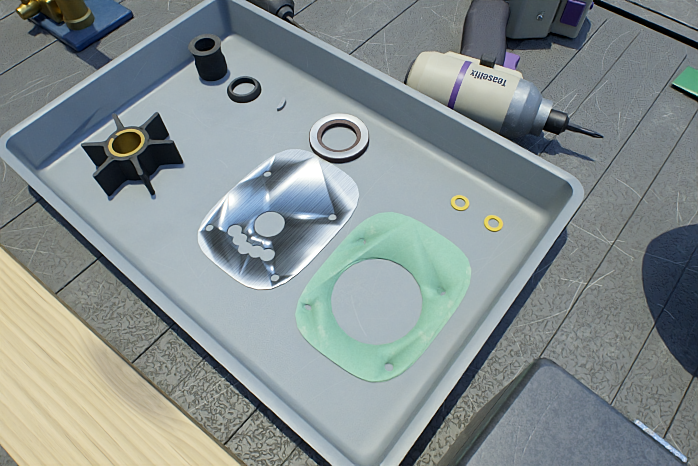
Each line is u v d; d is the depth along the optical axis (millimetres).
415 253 413
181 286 403
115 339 385
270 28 515
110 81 481
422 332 377
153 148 448
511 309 393
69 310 361
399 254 412
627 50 547
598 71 533
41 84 538
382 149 473
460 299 391
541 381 234
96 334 356
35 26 593
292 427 302
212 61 507
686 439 338
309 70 518
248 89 520
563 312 391
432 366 365
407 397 354
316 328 381
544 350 374
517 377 256
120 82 490
